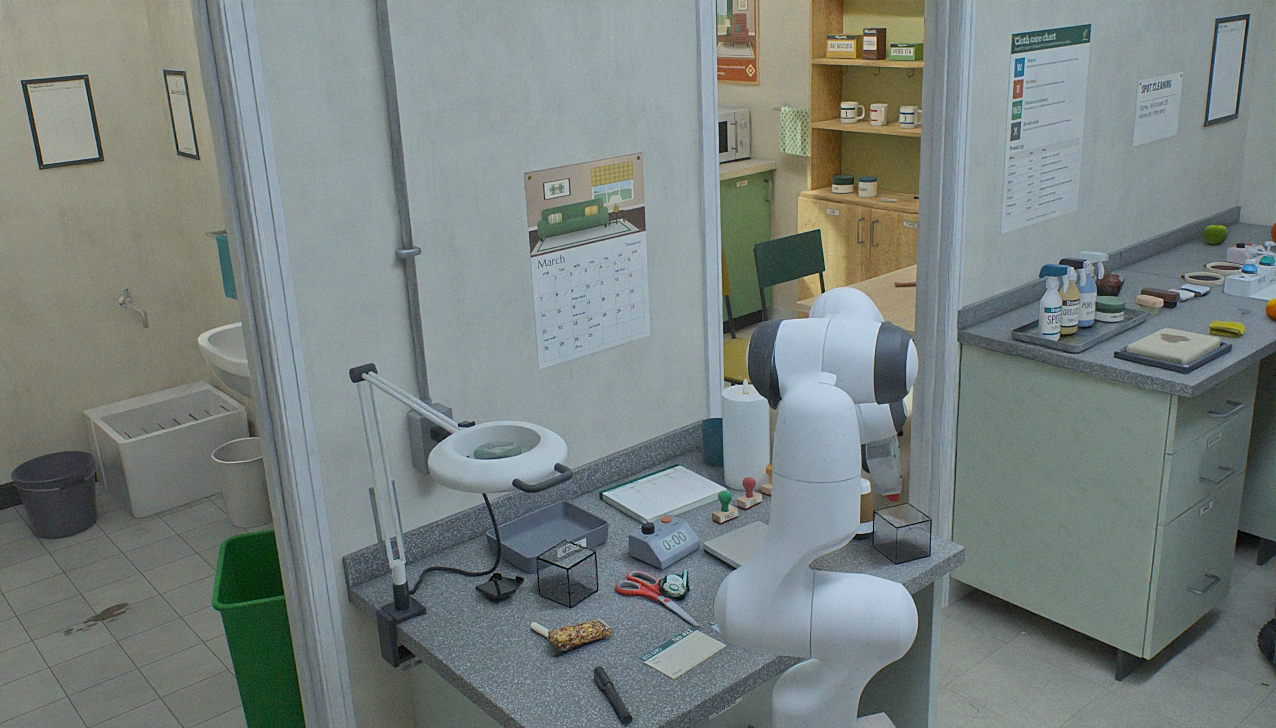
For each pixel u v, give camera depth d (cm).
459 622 196.8
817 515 138.0
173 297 479.5
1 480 451.0
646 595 201.0
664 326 250.3
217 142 183.2
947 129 305.5
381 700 222.3
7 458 450.7
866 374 141.2
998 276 333.5
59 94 434.6
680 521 217.9
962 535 341.8
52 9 427.6
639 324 245.1
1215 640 327.9
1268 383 350.1
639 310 244.2
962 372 327.7
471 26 203.8
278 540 206.5
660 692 175.0
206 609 371.7
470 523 224.7
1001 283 335.4
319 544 204.9
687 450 260.6
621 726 167.6
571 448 240.3
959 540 343.1
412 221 204.4
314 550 204.5
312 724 216.6
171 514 440.7
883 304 405.7
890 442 194.8
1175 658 320.6
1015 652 327.1
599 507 236.4
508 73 210.8
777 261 474.0
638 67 230.3
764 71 599.2
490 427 166.5
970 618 344.9
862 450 200.1
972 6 295.7
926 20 302.6
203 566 399.6
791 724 146.5
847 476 137.9
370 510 211.5
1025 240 338.9
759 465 239.2
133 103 453.0
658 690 175.6
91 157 446.7
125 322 469.0
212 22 176.2
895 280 435.0
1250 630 331.8
